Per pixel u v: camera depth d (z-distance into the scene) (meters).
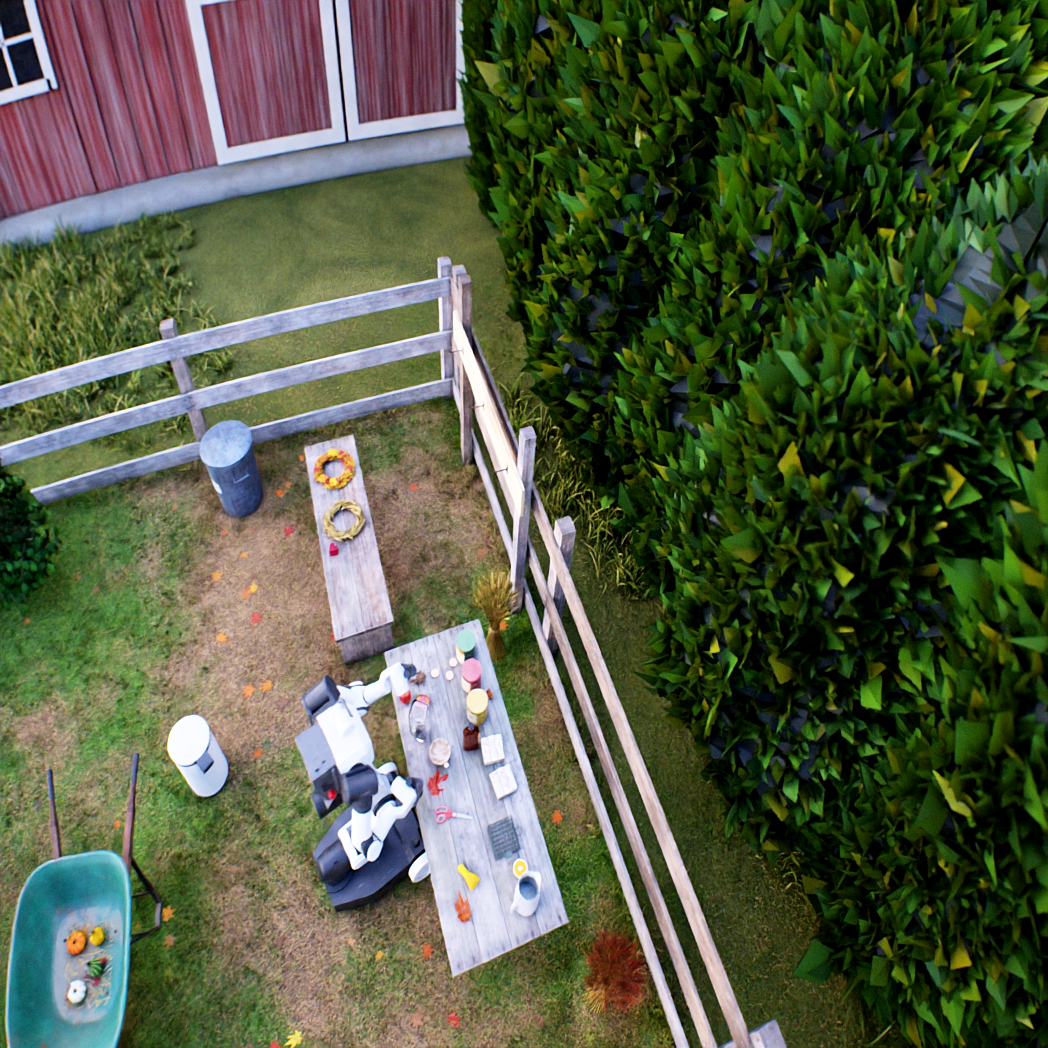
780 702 3.131
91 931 3.145
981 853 2.242
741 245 3.155
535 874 3.063
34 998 2.935
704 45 3.291
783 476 2.791
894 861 2.787
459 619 4.874
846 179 2.863
